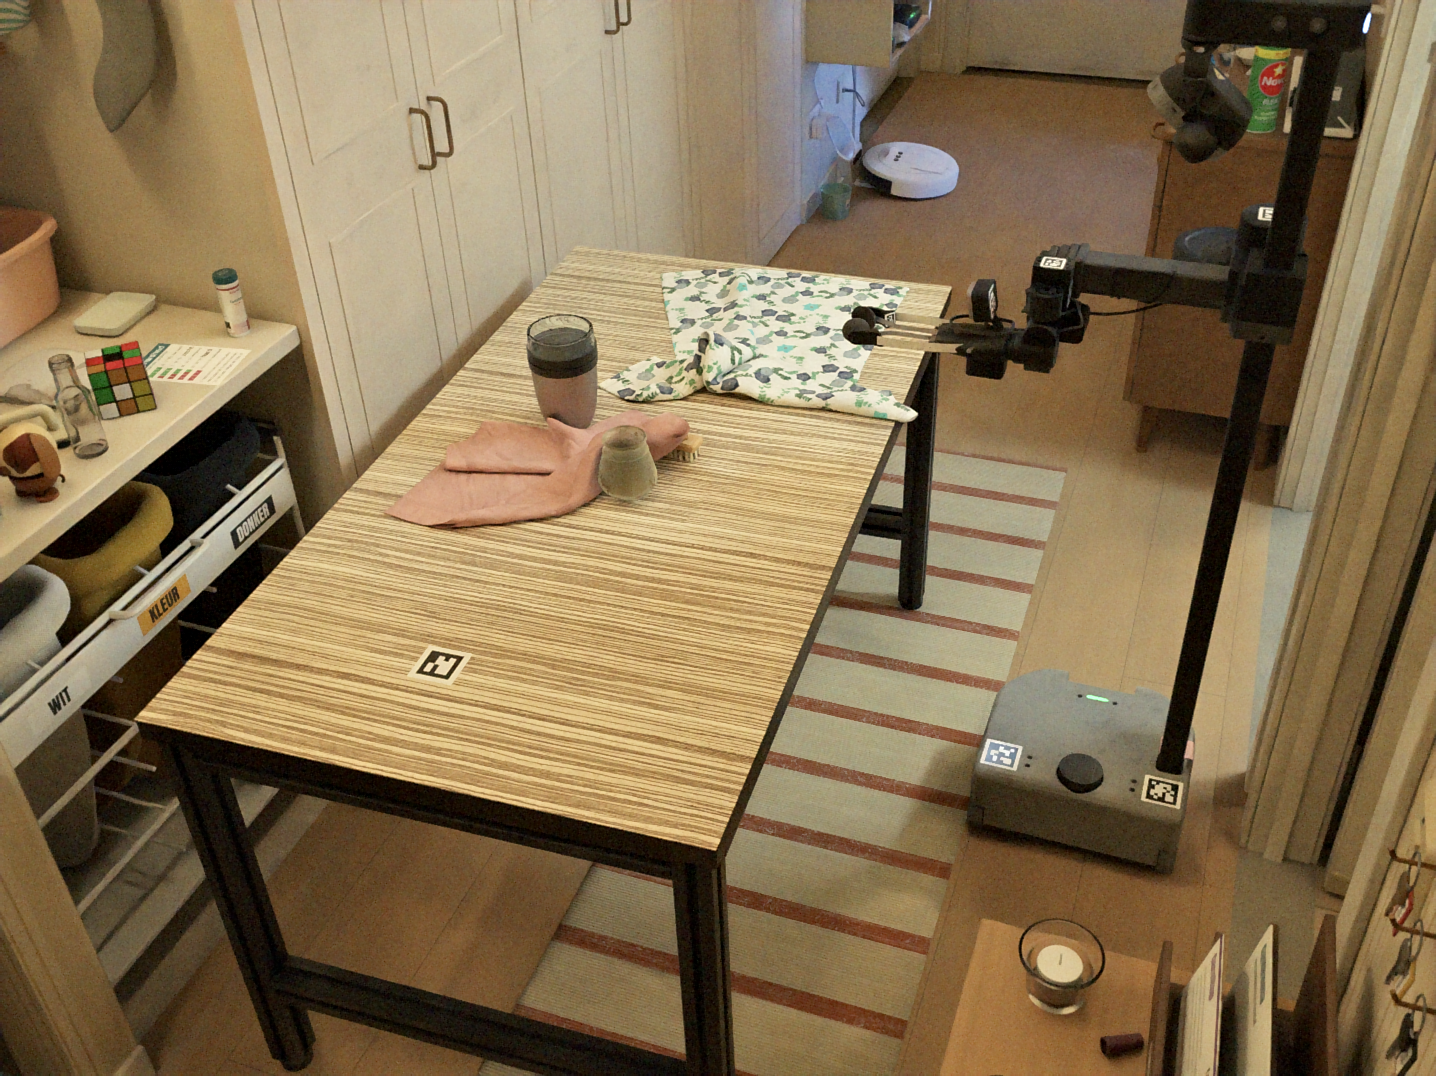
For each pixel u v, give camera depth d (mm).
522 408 2265
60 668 1991
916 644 2855
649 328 2471
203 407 2001
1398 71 2621
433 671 1758
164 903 2263
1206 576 2101
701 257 3731
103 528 2155
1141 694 2490
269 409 2315
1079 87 5475
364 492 2085
